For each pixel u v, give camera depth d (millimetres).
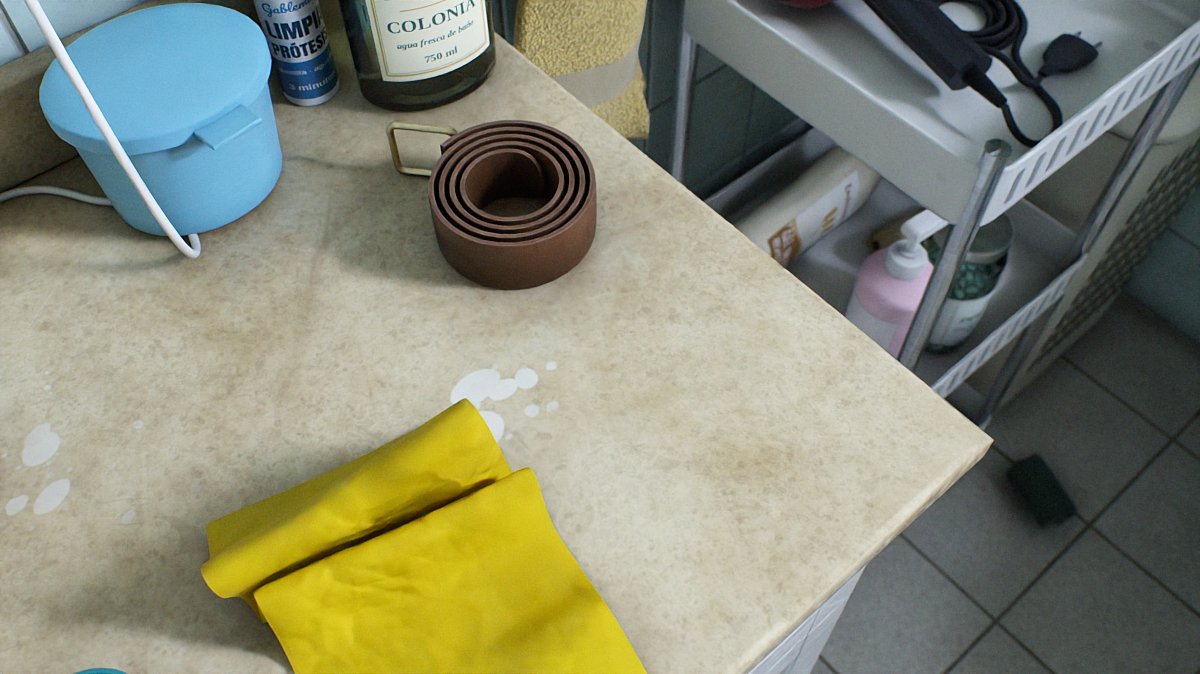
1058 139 715
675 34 915
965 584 1329
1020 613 1307
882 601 1316
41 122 552
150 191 510
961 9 871
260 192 551
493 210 558
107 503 458
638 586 436
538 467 469
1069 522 1380
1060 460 1433
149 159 492
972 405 1360
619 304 522
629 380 496
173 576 438
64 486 462
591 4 692
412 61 569
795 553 445
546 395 491
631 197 564
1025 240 1132
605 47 728
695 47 873
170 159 496
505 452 473
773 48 778
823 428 481
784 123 1160
